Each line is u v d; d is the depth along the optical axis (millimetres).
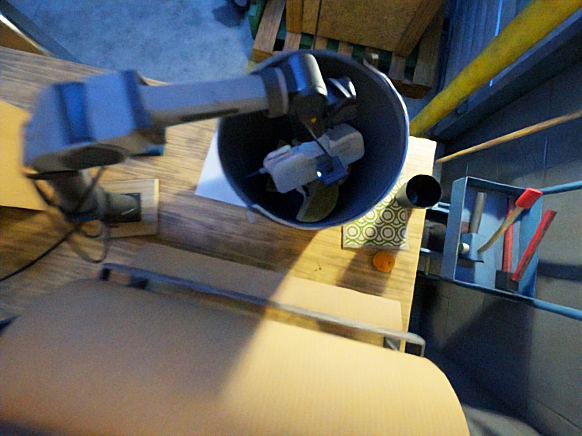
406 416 279
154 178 601
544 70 878
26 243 574
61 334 286
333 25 1390
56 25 1634
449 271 651
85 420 261
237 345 310
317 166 381
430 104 1106
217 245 578
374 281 568
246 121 420
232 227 584
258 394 274
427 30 1497
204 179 601
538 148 888
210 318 343
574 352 646
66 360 273
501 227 577
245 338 322
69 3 1661
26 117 507
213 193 596
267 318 554
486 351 907
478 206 667
